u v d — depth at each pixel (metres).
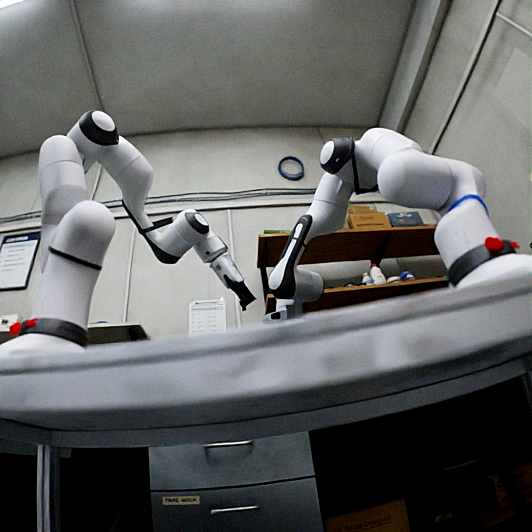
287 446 0.760
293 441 0.767
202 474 0.713
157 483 0.692
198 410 0.479
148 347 0.260
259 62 2.139
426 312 0.246
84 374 0.255
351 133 2.651
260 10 1.808
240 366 0.245
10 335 1.380
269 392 0.234
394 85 2.308
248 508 0.646
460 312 0.242
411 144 0.647
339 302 1.503
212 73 2.169
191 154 2.389
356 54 2.128
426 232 1.666
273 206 2.127
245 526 0.650
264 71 2.205
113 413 0.260
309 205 2.148
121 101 2.232
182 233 0.956
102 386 0.248
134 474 0.701
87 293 0.580
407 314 0.247
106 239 0.595
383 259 1.942
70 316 0.526
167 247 0.966
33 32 1.610
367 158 0.796
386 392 0.579
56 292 0.529
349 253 1.753
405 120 2.340
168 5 1.695
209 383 0.241
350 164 0.848
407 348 0.235
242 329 0.258
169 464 0.720
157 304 1.714
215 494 0.688
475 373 0.593
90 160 0.779
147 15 1.725
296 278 0.945
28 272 1.755
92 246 0.576
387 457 1.340
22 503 1.104
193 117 2.468
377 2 1.780
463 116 1.708
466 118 1.685
